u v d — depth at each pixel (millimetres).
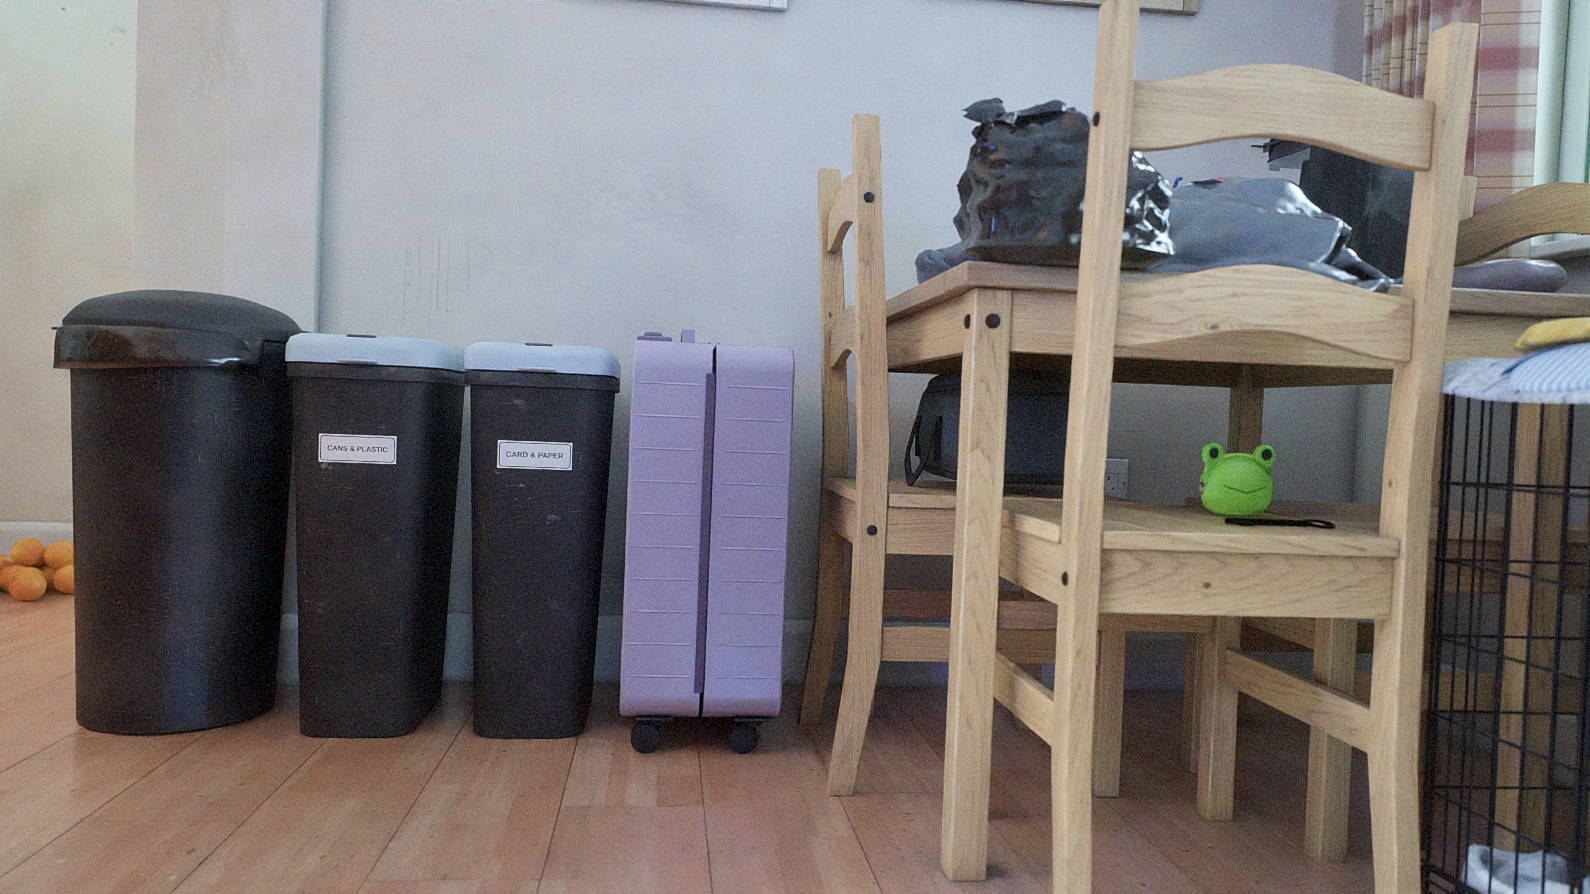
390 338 1818
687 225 2288
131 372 1781
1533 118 1924
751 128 2296
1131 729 2094
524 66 2241
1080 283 1201
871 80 2321
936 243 2347
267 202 2157
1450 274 1211
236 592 1878
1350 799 1747
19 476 3469
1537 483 1154
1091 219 1177
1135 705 2277
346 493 1819
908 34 2326
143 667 1813
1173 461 2421
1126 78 1153
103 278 3478
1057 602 1248
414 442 1831
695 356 1792
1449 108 1194
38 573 2917
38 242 3454
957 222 1413
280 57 2151
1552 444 1438
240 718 1905
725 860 1405
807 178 2312
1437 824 1652
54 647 2409
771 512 1807
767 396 1801
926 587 2368
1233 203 1452
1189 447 2424
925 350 1619
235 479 1860
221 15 2137
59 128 3450
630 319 2281
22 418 3465
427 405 1842
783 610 1816
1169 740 2032
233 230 2151
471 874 1334
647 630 1791
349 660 1838
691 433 1789
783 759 1824
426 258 2232
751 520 1804
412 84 2218
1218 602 1224
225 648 1871
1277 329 1210
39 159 3447
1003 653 1685
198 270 2146
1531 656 1444
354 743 1820
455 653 2247
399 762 1734
